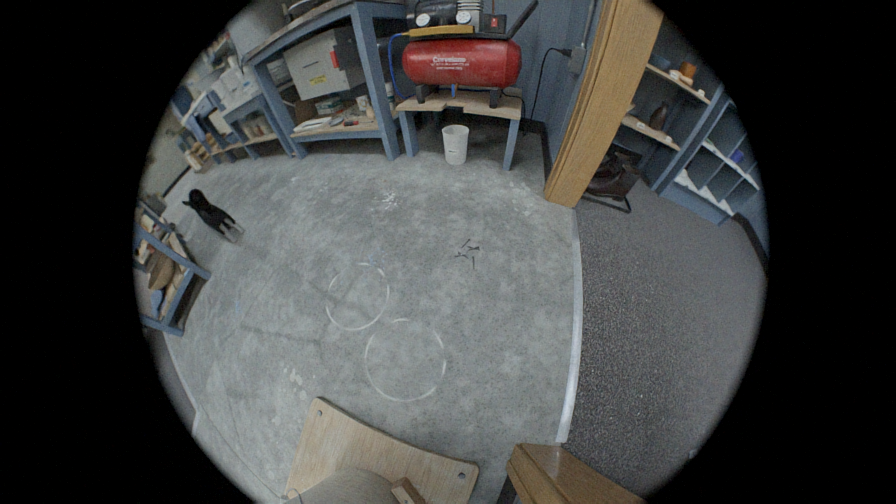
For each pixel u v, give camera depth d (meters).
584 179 0.647
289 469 0.276
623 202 0.805
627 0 0.144
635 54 0.247
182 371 0.350
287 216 0.828
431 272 0.640
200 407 0.296
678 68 0.414
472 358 0.493
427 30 0.467
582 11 0.359
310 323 0.545
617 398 0.382
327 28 0.622
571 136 0.541
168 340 0.406
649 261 0.620
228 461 0.217
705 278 0.540
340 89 0.787
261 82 0.627
